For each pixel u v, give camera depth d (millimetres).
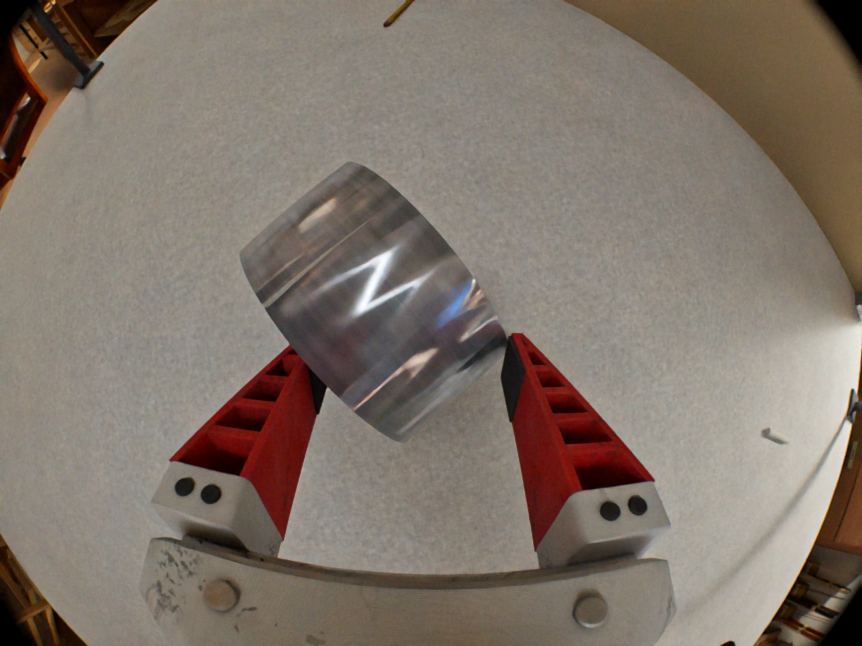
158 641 214
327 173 299
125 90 305
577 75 339
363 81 317
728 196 335
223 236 286
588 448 74
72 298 265
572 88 334
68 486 234
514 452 278
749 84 284
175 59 314
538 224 305
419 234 99
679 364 297
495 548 265
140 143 294
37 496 222
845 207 271
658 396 292
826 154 245
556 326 294
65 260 270
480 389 283
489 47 335
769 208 343
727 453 289
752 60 243
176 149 295
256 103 307
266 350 276
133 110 300
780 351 312
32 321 255
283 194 294
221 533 54
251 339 276
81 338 261
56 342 257
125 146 293
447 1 347
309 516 260
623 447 73
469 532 266
